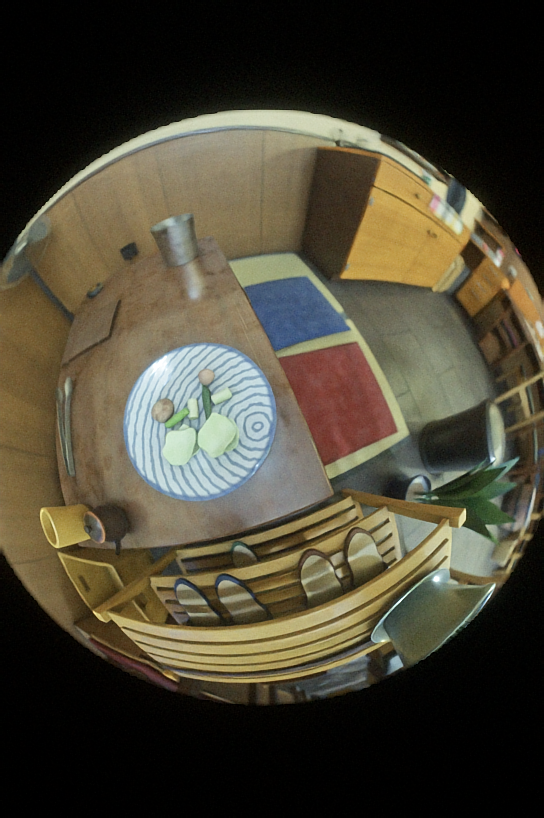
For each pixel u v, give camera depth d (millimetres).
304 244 884
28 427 335
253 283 835
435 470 539
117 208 285
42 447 406
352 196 355
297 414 303
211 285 390
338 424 584
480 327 898
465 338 871
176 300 376
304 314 713
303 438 292
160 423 283
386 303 855
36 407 407
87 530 149
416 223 358
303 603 247
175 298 378
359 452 610
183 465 265
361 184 263
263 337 344
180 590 239
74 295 561
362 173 203
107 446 276
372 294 868
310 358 655
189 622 200
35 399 404
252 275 858
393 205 299
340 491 574
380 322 799
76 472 253
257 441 270
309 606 235
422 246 505
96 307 389
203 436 266
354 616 108
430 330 828
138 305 377
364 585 131
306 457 284
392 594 115
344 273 740
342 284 873
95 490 248
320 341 735
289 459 283
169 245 346
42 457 390
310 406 602
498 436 241
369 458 604
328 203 493
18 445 249
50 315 477
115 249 502
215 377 307
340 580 258
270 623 113
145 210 390
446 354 782
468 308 889
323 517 470
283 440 291
